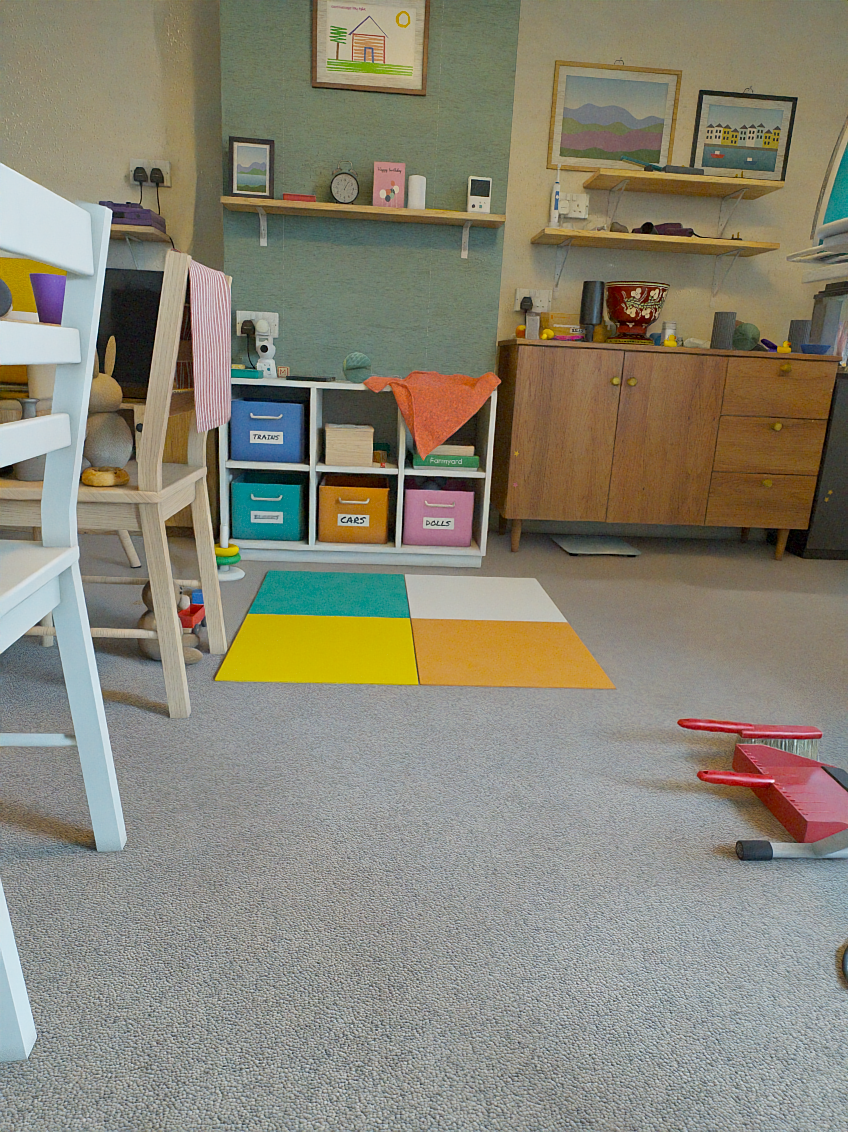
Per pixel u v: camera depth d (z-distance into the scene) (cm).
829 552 311.8
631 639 207.8
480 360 286.9
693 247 294.6
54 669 169.8
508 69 262.2
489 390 254.4
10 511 139.1
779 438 288.2
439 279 278.5
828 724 162.4
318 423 267.0
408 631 203.7
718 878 110.7
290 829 117.0
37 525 139.9
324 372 284.5
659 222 306.5
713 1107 76.0
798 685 182.3
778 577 281.0
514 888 106.3
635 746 148.5
